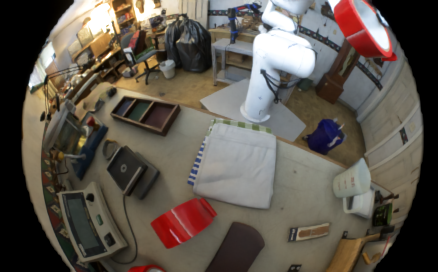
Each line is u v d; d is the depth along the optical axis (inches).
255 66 11.73
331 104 65.23
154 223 5.15
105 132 12.16
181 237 4.75
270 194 9.01
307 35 45.62
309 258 5.67
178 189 9.61
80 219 4.10
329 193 8.85
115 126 12.84
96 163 10.15
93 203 6.51
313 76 61.62
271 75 11.67
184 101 61.90
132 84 73.98
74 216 3.63
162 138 11.98
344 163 44.01
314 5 23.65
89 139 10.49
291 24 11.86
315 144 42.36
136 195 8.39
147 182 9.04
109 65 67.39
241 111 19.01
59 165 8.67
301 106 61.73
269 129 12.51
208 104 20.22
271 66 10.80
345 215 7.17
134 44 50.10
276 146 11.59
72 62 32.78
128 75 77.29
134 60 54.03
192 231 5.11
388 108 23.86
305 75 9.48
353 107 61.53
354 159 44.51
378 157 30.50
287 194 9.30
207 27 67.67
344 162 44.28
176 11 57.90
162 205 8.83
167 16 62.63
